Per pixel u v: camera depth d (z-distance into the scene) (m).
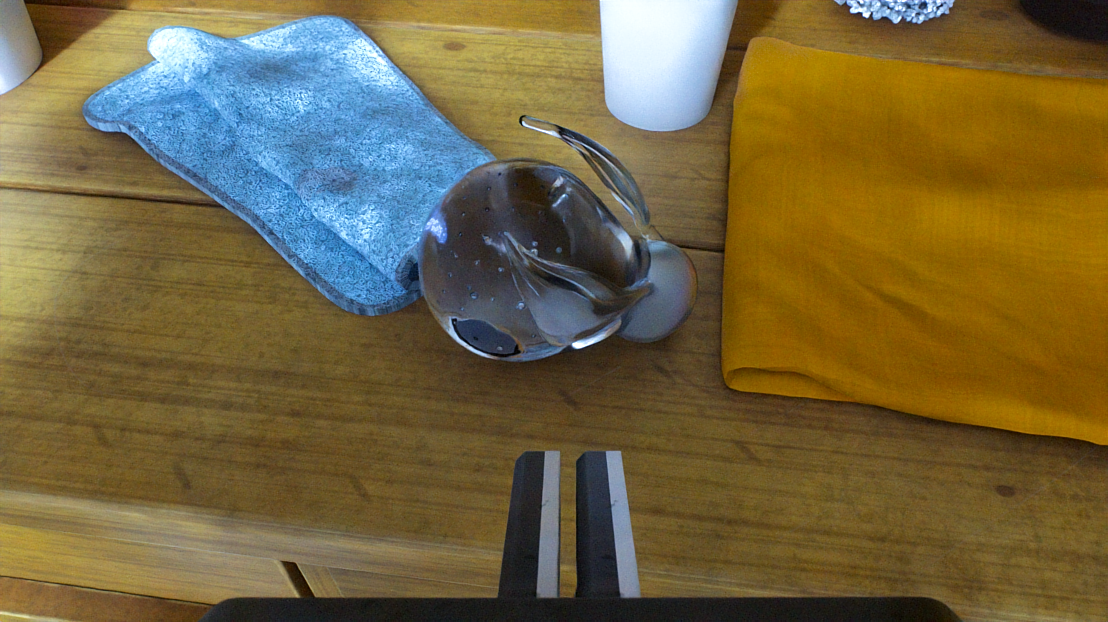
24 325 0.330
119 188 0.386
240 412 0.302
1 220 0.371
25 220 0.371
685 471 0.285
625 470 0.286
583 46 0.467
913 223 0.349
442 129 0.395
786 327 0.302
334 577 0.373
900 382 0.294
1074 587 0.258
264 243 0.361
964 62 0.458
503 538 0.269
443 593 0.371
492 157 0.370
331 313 0.334
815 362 0.292
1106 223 0.342
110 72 0.450
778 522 0.273
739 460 0.288
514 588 0.122
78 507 0.279
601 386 0.310
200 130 0.406
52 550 0.395
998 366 0.304
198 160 0.393
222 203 0.376
